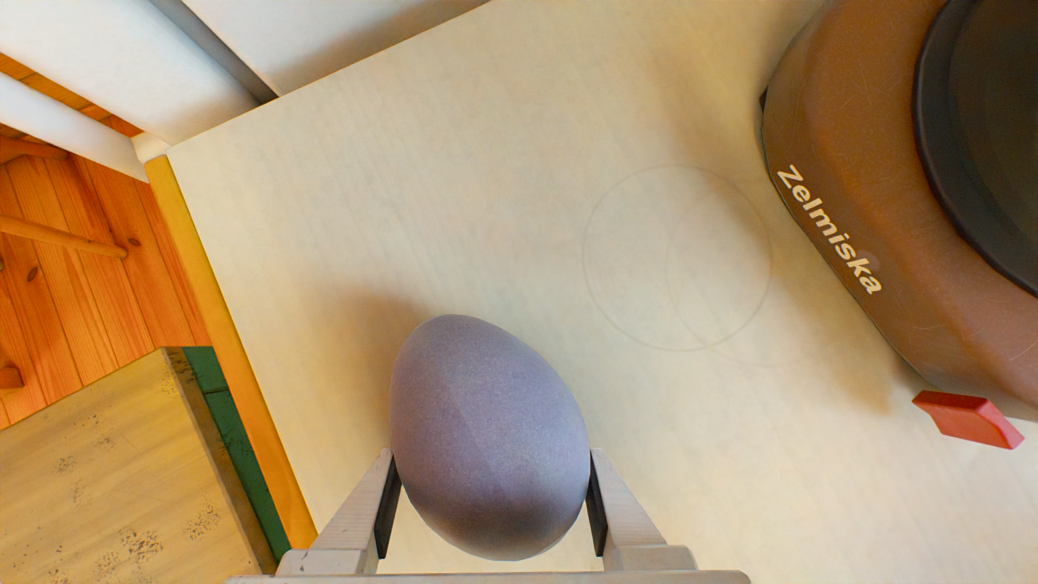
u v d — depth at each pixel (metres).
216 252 0.184
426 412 0.122
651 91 0.188
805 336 0.175
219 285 0.182
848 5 0.150
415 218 0.184
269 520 0.269
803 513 0.168
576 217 0.182
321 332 0.179
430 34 0.193
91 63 0.173
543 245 0.181
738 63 0.188
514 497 0.115
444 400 0.122
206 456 0.249
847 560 0.166
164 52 0.184
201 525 0.245
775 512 0.168
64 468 0.250
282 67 0.216
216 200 0.187
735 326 0.176
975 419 0.142
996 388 0.140
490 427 0.117
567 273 0.180
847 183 0.144
